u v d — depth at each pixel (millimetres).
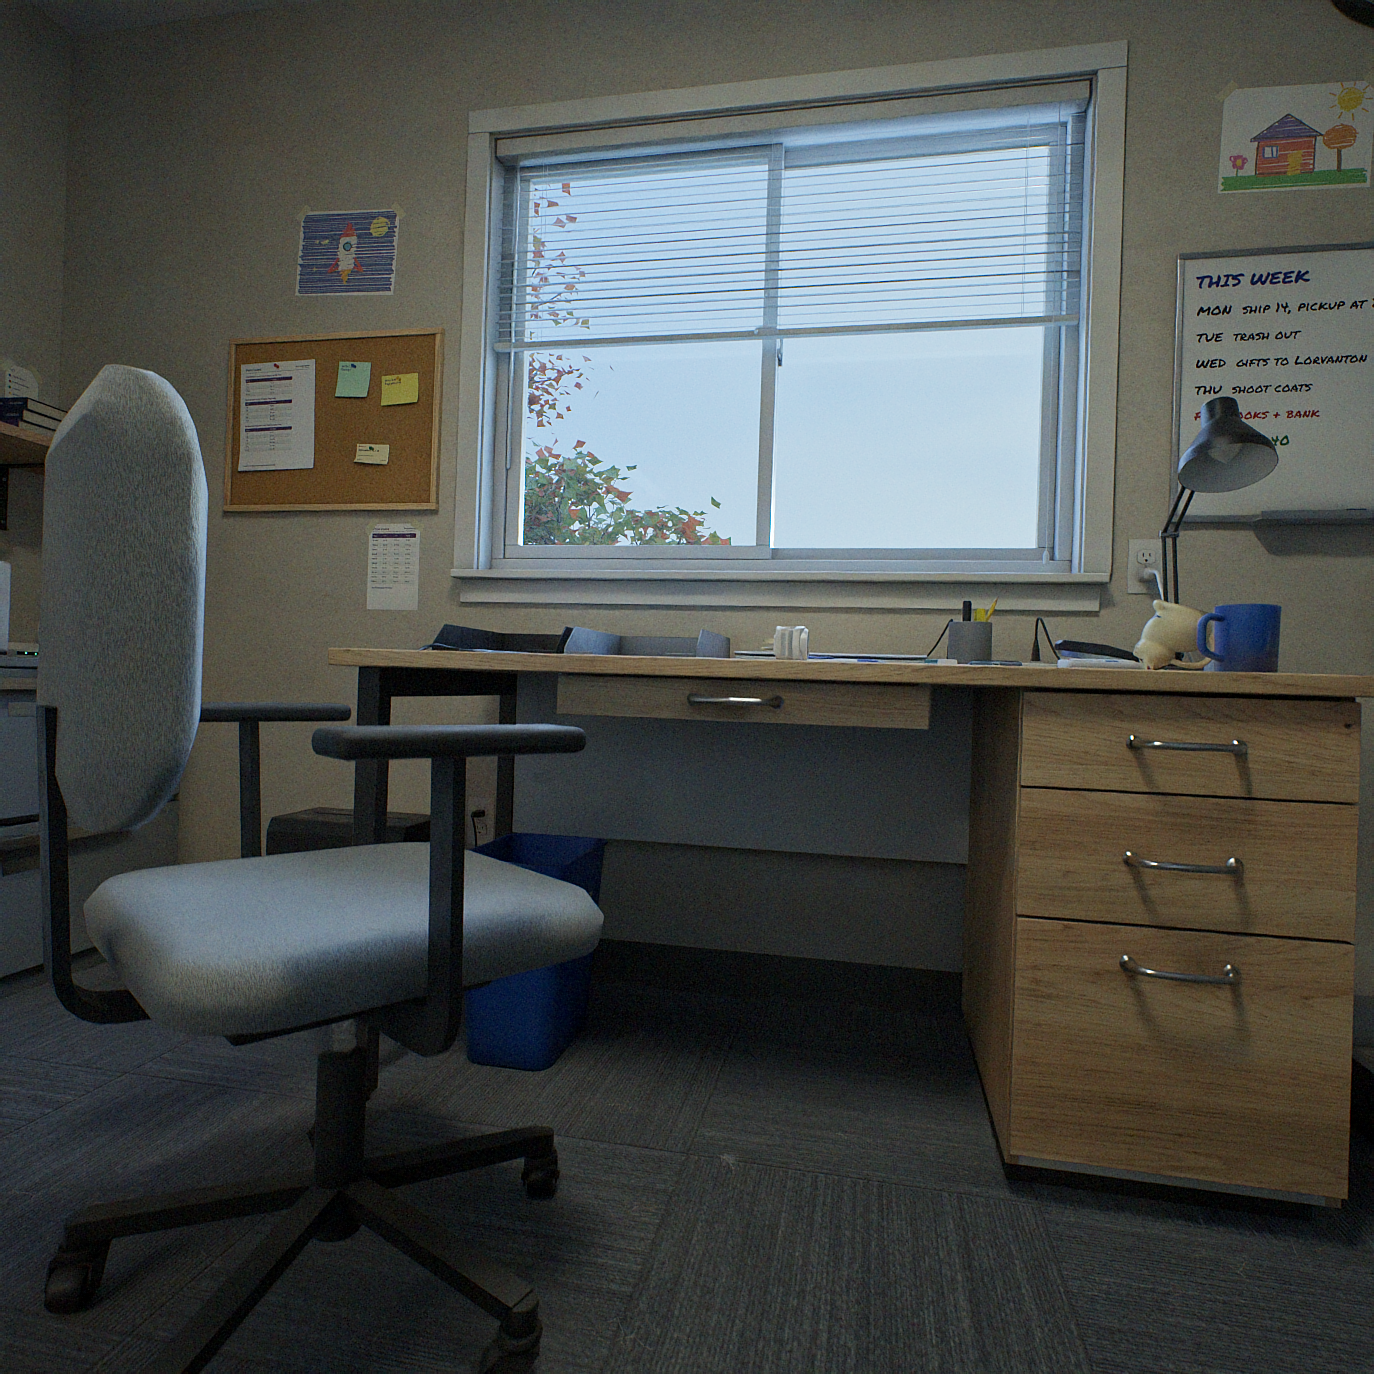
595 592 2049
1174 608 1373
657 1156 1299
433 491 2129
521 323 2187
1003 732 1364
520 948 881
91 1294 968
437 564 2146
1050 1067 1193
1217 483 1434
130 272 2336
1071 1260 1091
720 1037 1746
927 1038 1775
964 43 1907
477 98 2138
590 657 1310
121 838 2075
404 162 2176
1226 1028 1149
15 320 2254
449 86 2154
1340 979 1123
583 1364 899
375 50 2196
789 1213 1169
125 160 2344
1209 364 1788
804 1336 948
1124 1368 918
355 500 2178
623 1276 1034
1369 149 1745
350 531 2195
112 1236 959
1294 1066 1133
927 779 1794
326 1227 971
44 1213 1117
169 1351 771
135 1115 1368
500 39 2128
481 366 2114
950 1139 1377
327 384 2197
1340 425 1738
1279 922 1138
